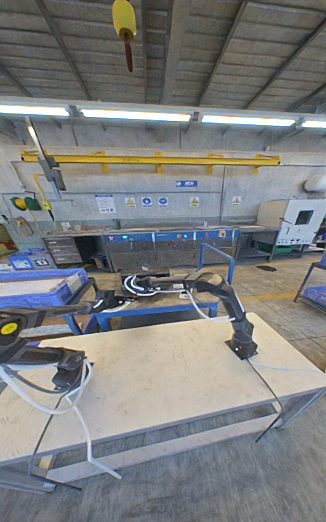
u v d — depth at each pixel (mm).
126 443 673
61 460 630
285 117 1848
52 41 2638
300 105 4205
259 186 3050
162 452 574
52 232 2374
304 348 1115
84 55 2881
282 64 3149
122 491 556
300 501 529
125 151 2498
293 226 2755
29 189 2590
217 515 508
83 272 1123
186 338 649
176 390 460
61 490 561
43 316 350
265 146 5978
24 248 3071
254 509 517
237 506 523
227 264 2942
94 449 658
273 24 2489
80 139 5266
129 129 5299
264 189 3093
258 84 3631
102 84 3534
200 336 658
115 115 1690
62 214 2848
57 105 1557
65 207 2796
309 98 3949
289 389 455
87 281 1177
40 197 2668
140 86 3623
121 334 679
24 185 2553
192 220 3225
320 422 725
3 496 552
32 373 519
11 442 361
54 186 2113
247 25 2477
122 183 2721
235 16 2358
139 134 5400
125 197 2840
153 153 2559
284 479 573
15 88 3584
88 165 2528
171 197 2943
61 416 406
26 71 3171
